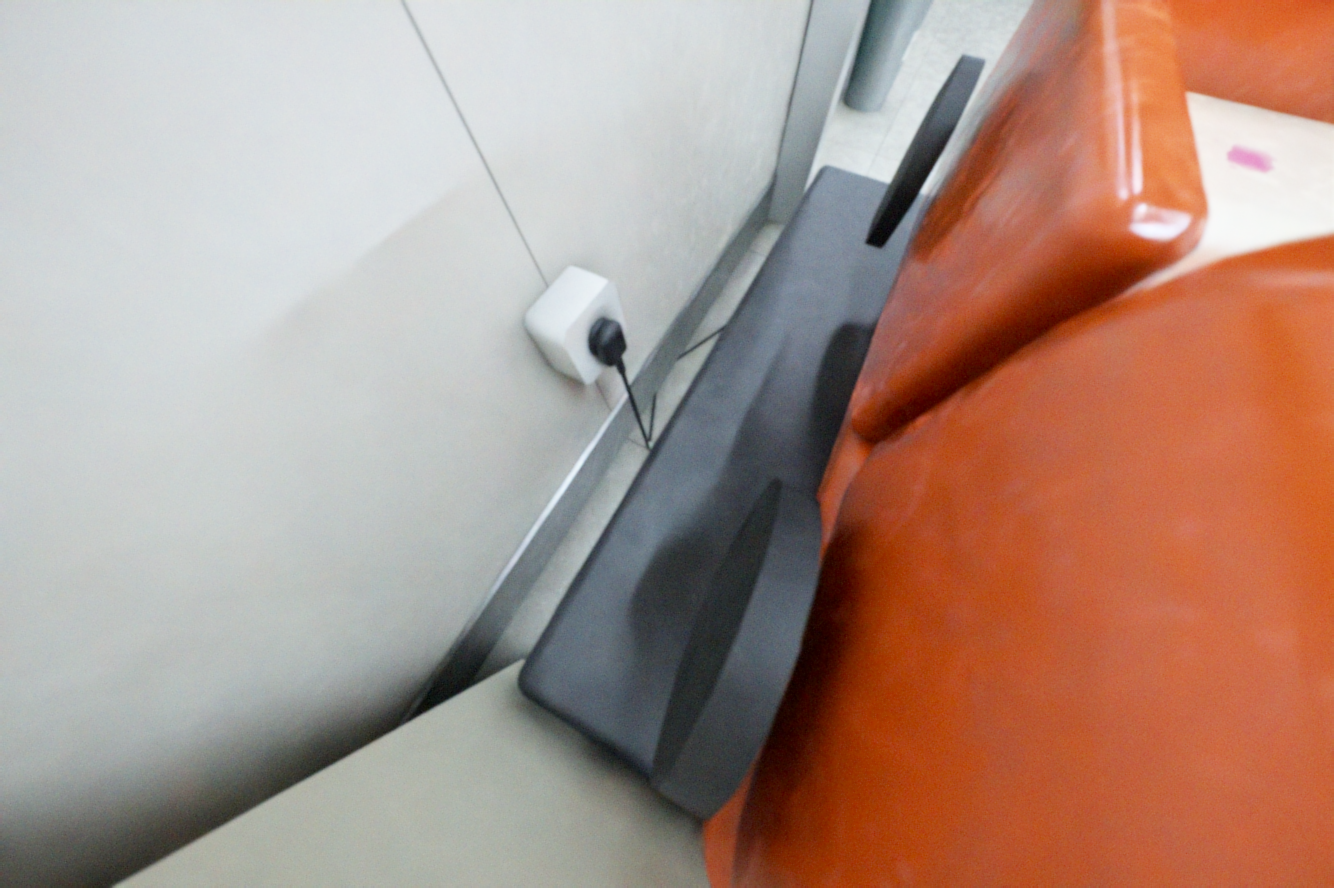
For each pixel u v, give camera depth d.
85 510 0.125
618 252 0.359
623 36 0.249
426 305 0.204
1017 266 0.131
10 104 0.088
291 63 0.124
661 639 0.358
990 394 0.112
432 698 0.391
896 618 0.103
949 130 0.300
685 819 0.315
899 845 0.070
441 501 0.283
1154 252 0.103
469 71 0.174
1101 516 0.065
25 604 0.122
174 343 0.127
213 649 0.181
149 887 0.131
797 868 0.095
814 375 0.498
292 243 0.143
